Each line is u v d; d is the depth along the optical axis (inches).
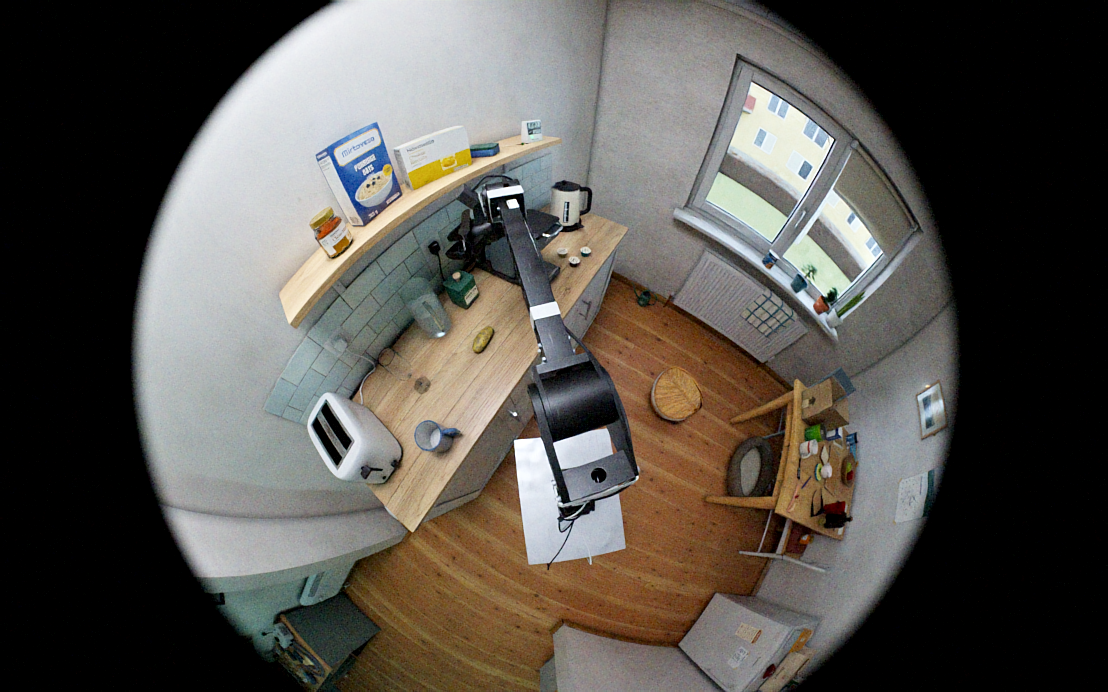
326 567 15.97
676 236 55.69
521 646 29.58
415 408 25.76
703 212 47.49
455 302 31.76
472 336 30.28
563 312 32.19
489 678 20.99
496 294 33.47
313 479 21.56
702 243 52.07
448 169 17.85
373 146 10.53
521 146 22.64
